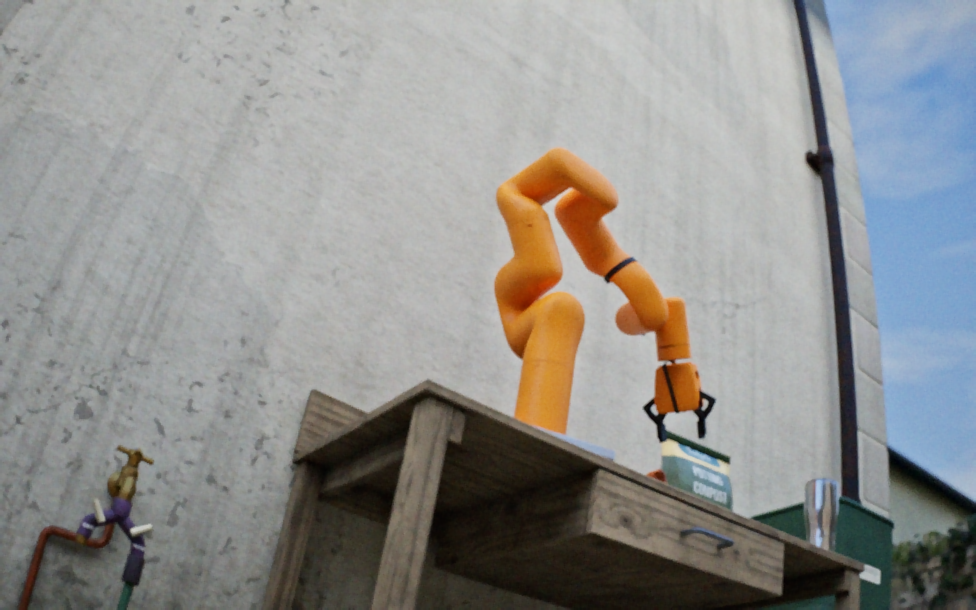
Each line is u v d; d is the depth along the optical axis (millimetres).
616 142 2588
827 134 3404
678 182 2710
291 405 1626
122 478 1296
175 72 1743
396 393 1781
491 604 1711
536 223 1581
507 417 1255
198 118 1738
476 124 2243
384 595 1044
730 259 2724
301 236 1788
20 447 1270
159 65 1724
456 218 2071
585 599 1662
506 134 2299
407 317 1873
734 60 3340
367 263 1864
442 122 2171
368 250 1879
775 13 3867
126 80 1660
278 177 1808
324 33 2048
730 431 2391
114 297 1483
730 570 1413
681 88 2968
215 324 1592
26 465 1265
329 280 1789
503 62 2415
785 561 1649
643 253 2454
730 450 2360
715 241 2709
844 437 2647
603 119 2596
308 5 2052
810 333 2871
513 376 1988
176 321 1544
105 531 1294
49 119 1518
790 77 3640
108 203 1541
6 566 1174
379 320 1826
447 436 1188
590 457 1321
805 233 3125
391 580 1049
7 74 1486
